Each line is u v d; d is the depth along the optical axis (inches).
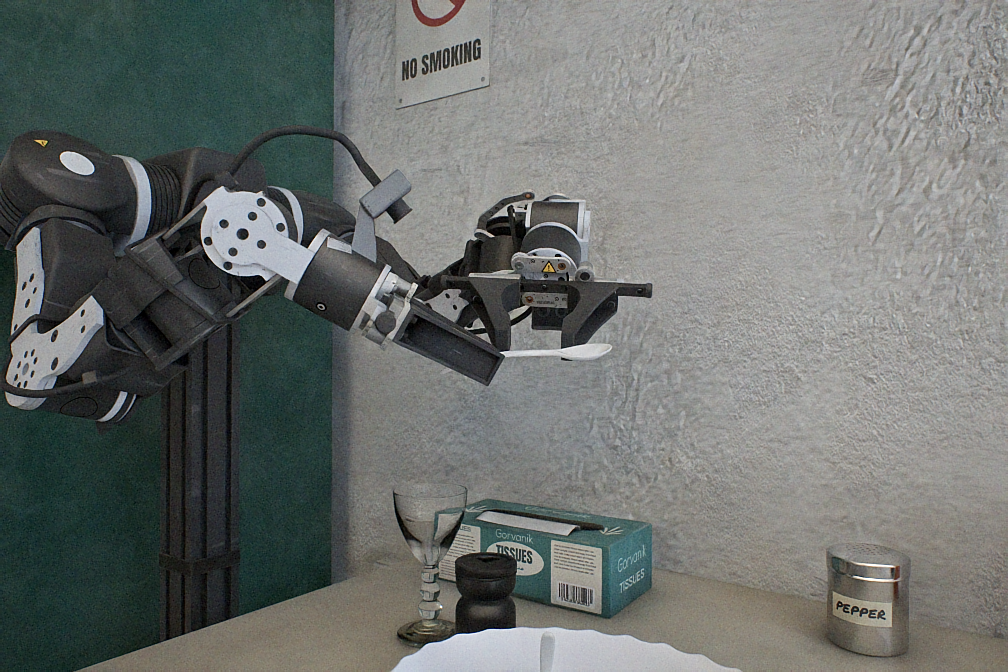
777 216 34.32
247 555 44.74
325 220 35.93
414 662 20.28
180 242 21.11
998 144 29.16
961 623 29.80
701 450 36.46
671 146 37.52
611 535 31.35
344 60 52.54
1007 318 28.95
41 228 25.53
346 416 52.14
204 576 32.14
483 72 44.71
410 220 48.52
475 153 45.24
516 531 32.18
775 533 34.27
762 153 34.76
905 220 31.13
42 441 35.71
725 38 35.86
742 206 35.31
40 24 35.61
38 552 35.55
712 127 36.23
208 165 30.90
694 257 36.75
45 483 35.81
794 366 33.82
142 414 39.62
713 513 36.07
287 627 28.78
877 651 26.26
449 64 46.36
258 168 32.93
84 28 37.23
